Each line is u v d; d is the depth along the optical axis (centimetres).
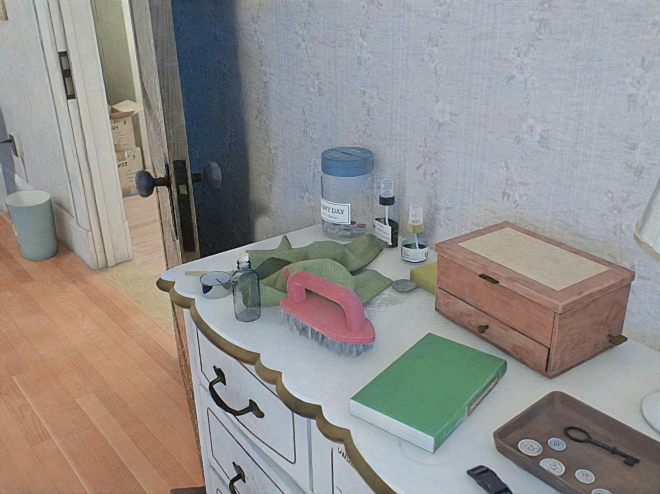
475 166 108.6
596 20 86.1
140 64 176.9
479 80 103.1
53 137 288.4
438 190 116.6
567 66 91.0
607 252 94.2
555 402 74.9
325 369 83.4
